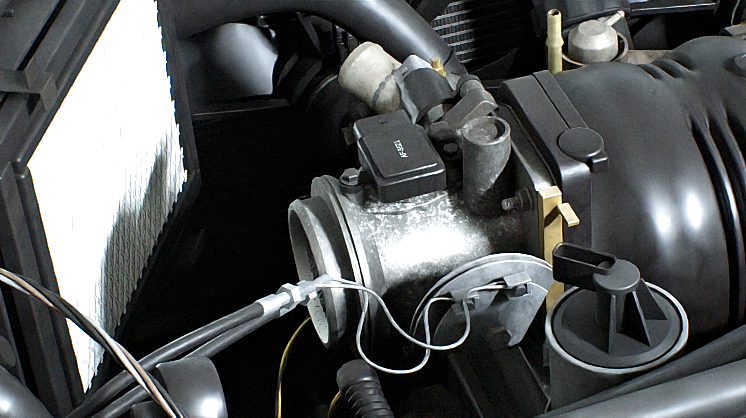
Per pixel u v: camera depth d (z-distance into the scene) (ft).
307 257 3.391
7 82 3.240
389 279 3.166
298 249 3.382
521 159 3.111
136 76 3.792
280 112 4.845
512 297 3.051
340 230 3.151
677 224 3.132
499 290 3.065
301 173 4.981
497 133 3.128
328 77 4.770
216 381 2.375
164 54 3.941
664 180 3.141
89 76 3.540
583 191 3.071
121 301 3.800
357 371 2.986
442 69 3.739
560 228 3.084
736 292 3.231
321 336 3.322
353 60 3.841
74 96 3.466
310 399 5.596
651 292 2.791
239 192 5.103
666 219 3.130
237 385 5.653
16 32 3.382
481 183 3.143
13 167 3.224
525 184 3.114
